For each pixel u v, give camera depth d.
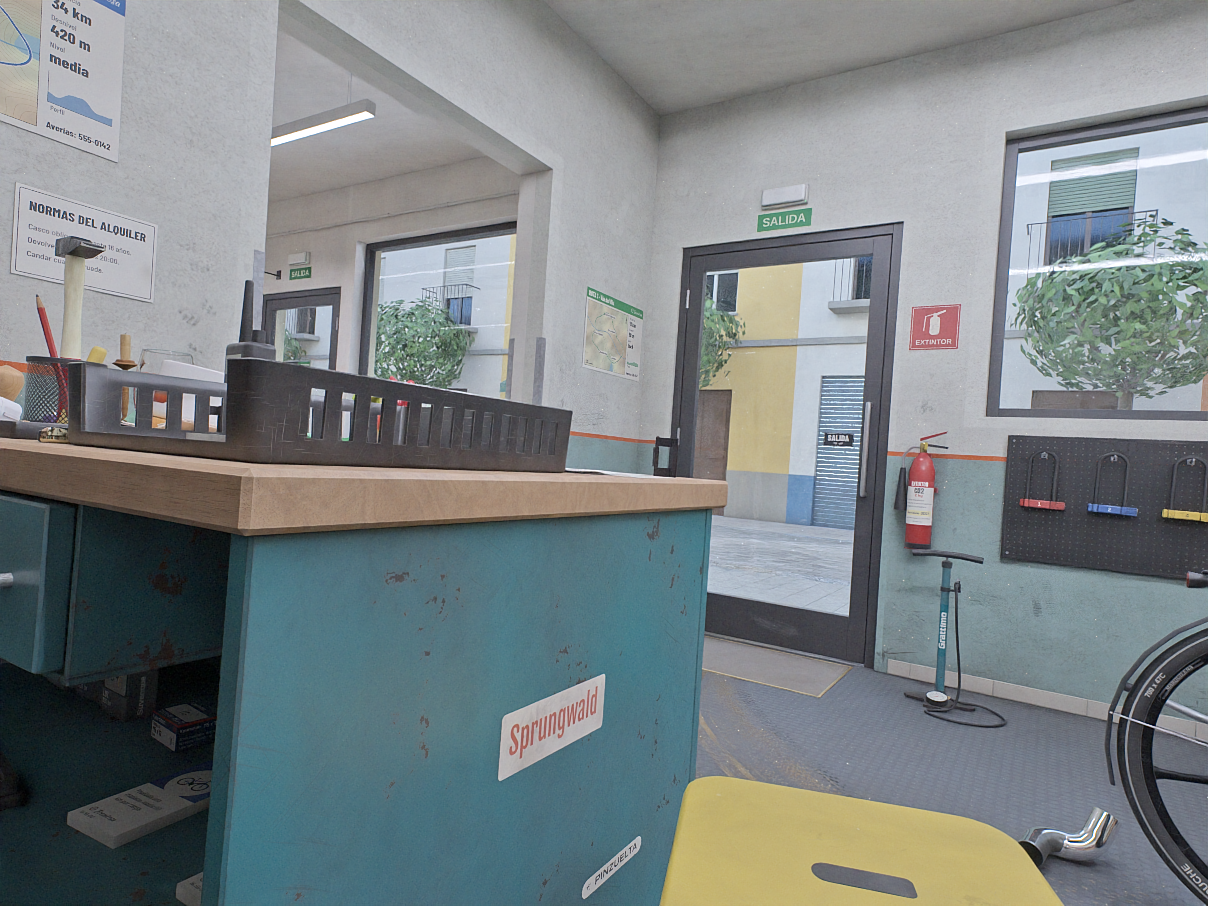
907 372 3.423
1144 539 2.911
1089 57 3.097
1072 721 2.919
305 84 4.151
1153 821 1.635
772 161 3.829
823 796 0.634
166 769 1.029
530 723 0.598
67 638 0.492
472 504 0.505
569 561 0.634
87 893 0.753
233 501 0.368
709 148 4.031
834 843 0.556
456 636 0.516
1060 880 1.733
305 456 0.466
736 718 2.654
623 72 3.774
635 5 3.225
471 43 2.866
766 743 2.434
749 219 3.885
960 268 3.321
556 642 0.624
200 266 2.016
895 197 3.487
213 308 2.052
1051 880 1.730
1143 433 2.940
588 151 3.600
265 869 0.399
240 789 0.383
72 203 1.755
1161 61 2.967
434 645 0.498
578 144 3.523
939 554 3.034
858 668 3.466
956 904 0.490
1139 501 2.924
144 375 0.612
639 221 4.071
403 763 0.480
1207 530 2.811
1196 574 1.684
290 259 6.011
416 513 0.461
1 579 0.499
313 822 0.423
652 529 0.766
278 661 0.397
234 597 0.384
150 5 1.883
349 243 5.691
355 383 0.493
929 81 3.429
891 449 3.448
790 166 3.775
